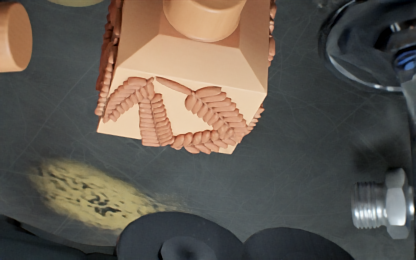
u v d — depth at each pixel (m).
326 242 0.114
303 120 0.393
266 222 0.487
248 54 0.285
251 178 0.443
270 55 0.294
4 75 0.377
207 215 0.483
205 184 0.452
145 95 0.286
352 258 0.113
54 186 0.464
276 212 0.475
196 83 0.282
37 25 0.345
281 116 0.391
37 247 0.101
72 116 0.402
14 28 0.302
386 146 0.408
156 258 0.104
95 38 0.350
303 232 0.114
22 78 0.378
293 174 0.437
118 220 0.494
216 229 0.111
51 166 0.445
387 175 0.421
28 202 0.483
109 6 0.318
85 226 0.506
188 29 0.279
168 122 0.303
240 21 0.288
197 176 0.445
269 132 0.404
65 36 0.350
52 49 0.358
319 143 0.410
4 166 0.448
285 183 0.446
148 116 0.298
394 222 0.412
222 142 0.311
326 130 0.399
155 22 0.282
